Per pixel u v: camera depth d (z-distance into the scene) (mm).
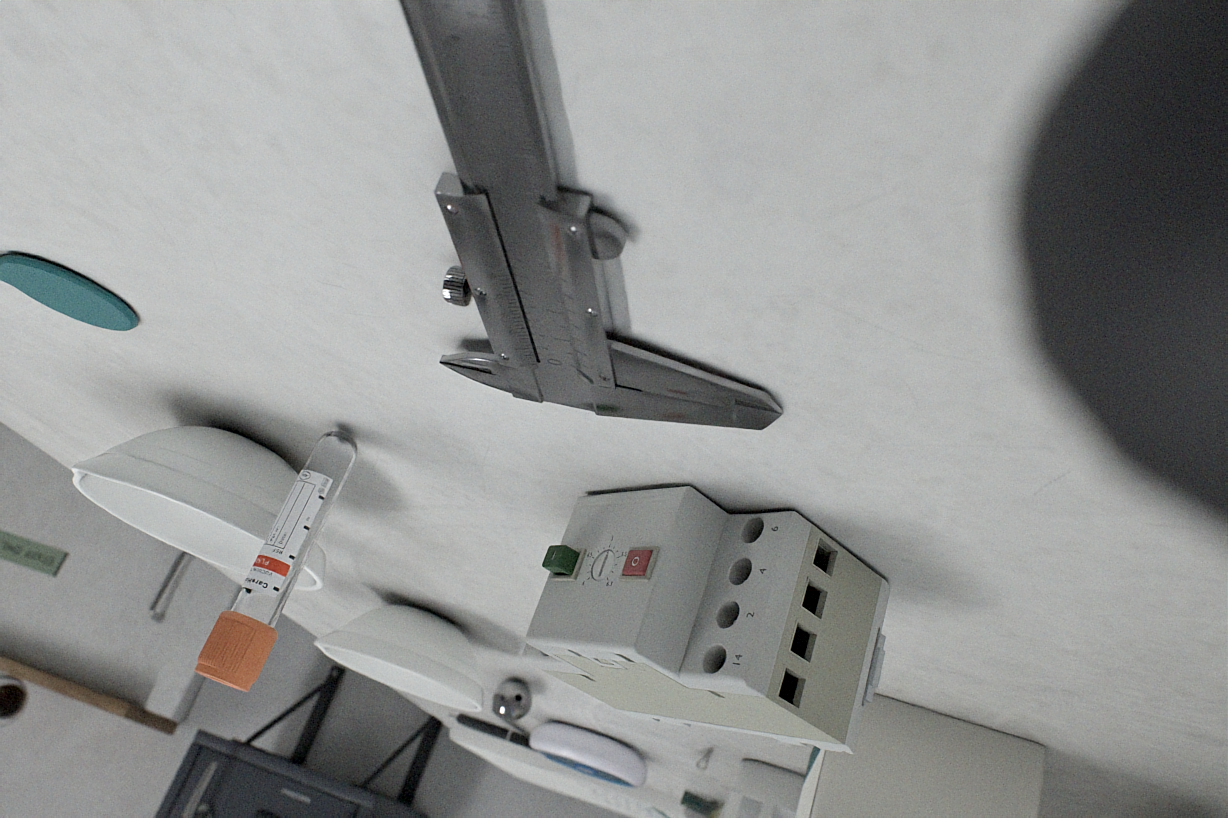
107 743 2025
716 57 129
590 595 257
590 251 168
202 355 292
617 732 685
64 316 303
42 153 214
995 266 146
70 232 246
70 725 2058
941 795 355
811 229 152
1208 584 211
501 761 1044
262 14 150
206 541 385
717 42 126
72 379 361
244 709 2011
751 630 233
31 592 2036
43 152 213
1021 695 319
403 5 132
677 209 159
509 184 161
